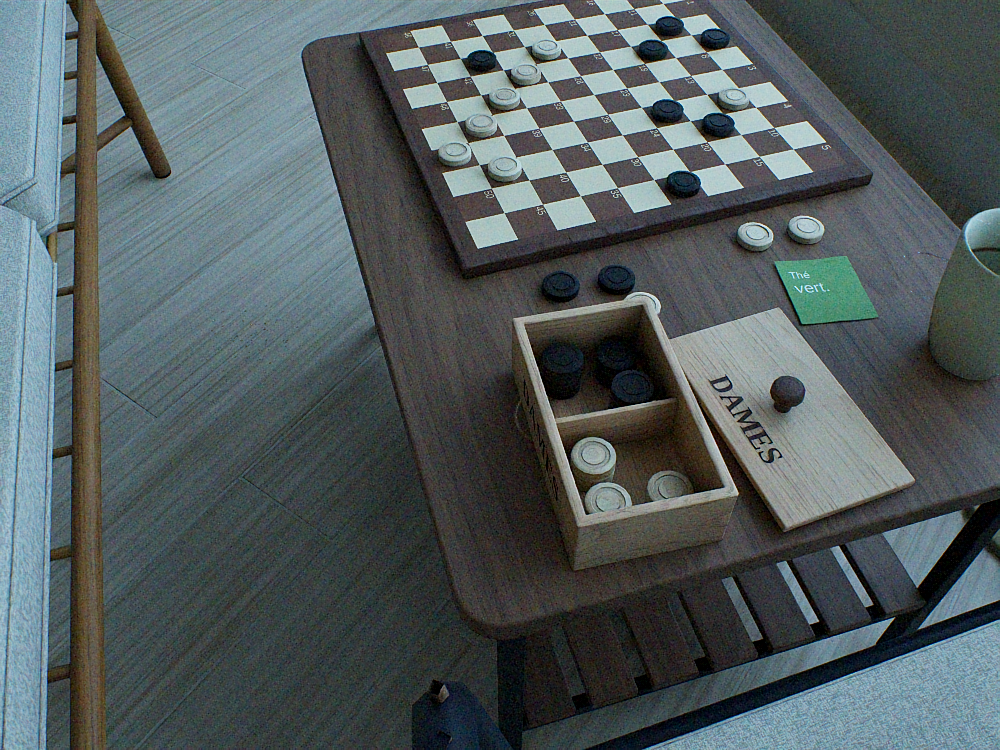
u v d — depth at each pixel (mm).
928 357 679
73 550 635
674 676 807
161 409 1181
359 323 1278
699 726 554
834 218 781
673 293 723
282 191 1466
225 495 1096
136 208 1441
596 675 808
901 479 595
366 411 1178
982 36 1335
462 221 758
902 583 863
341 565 1036
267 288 1324
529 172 800
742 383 648
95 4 1142
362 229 774
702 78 895
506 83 890
